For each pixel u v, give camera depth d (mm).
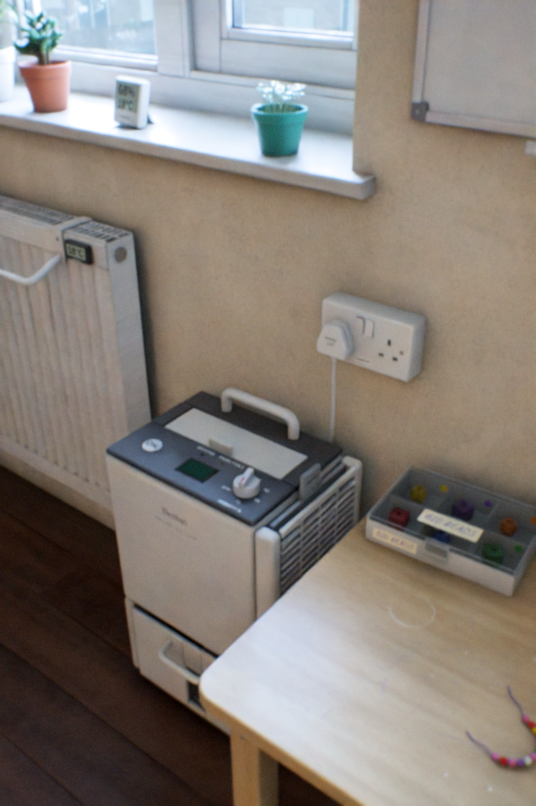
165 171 1274
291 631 922
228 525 1091
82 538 1817
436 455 1176
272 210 1173
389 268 1089
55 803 1268
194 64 1408
